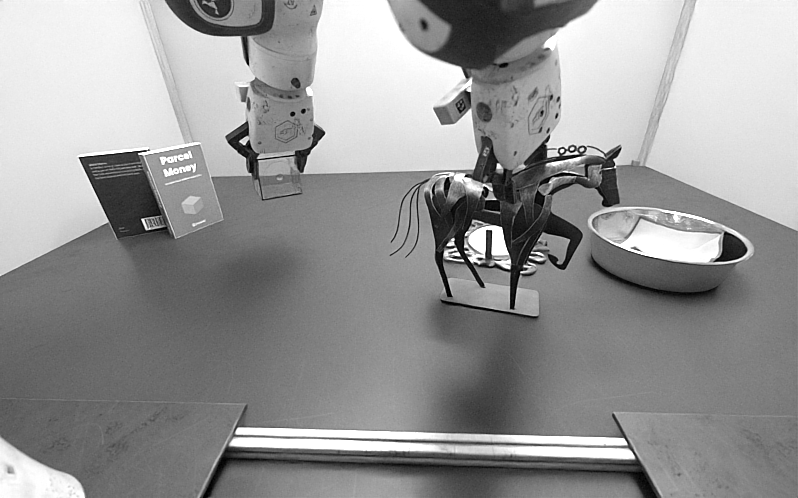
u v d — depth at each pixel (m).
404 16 0.179
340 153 1.240
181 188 0.798
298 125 0.540
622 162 1.197
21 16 0.729
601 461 0.305
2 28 0.695
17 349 0.492
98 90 0.904
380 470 0.321
